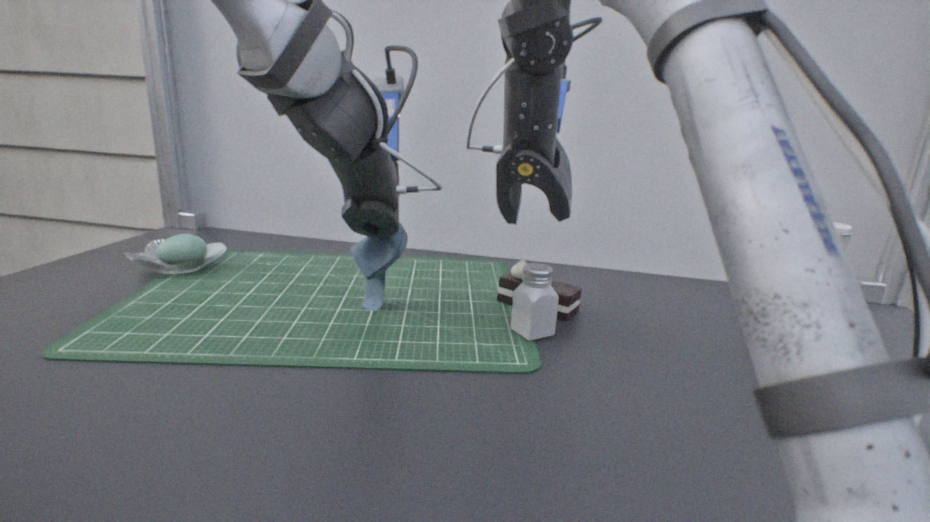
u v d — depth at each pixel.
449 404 0.550
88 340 0.642
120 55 1.405
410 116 1.025
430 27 0.970
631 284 0.948
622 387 0.600
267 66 0.410
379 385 0.579
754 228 0.216
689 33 0.257
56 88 1.481
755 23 0.269
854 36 0.840
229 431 0.489
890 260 0.898
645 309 0.834
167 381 0.566
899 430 0.177
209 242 1.074
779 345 0.200
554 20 0.507
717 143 0.236
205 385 0.562
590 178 0.988
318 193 1.113
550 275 0.688
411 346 0.667
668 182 0.962
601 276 0.984
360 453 0.468
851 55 0.848
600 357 0.668
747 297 0.215
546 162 0.617
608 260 1.026
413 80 0.521
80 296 0.776
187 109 1.120
